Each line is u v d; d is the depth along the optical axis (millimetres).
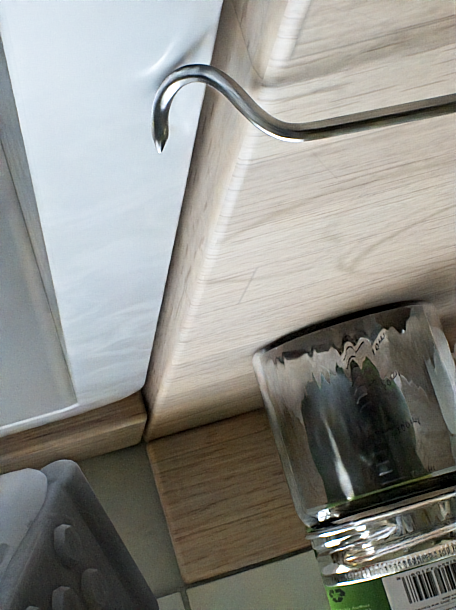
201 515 620
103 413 516
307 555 638
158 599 626
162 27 152
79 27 145
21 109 165
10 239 497
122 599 92
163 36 154
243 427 632
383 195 235
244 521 622
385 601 485
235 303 304
